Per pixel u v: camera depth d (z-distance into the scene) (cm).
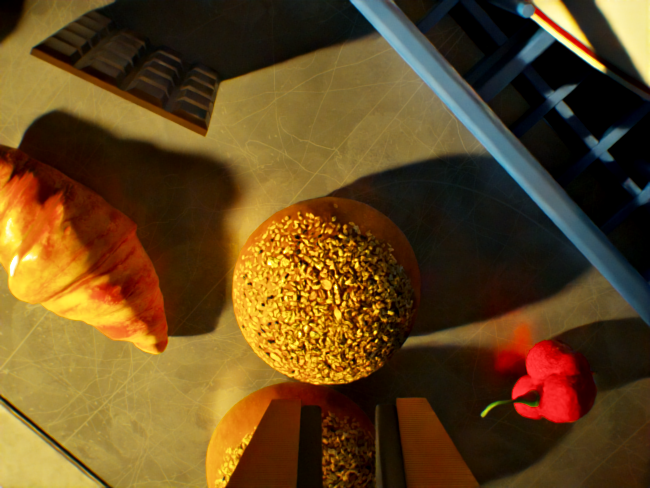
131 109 52.0
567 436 59.3
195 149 52.8
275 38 51.4
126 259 51.9
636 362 58.1
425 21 50.4
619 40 45.6
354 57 51.9
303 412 10.2
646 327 57.5
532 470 59.8
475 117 43.0
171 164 53.0
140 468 58.2
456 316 56.6
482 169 54.1
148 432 57.5
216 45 51.3
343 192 54.0
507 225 55.1
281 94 52.2
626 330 57.5
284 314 49.5
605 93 73.4
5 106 51.5
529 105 53.2
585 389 54.1
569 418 54.1
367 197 54.2
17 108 51.6
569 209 44.5
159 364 56.3
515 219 55.1
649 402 59.0
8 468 57.9
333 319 49.5
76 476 58.3
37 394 56.4
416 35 41.9
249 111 52.4
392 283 50.0
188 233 54.2
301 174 53.6
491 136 43.3
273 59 51.7
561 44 77.1
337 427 52.9
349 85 52.3
